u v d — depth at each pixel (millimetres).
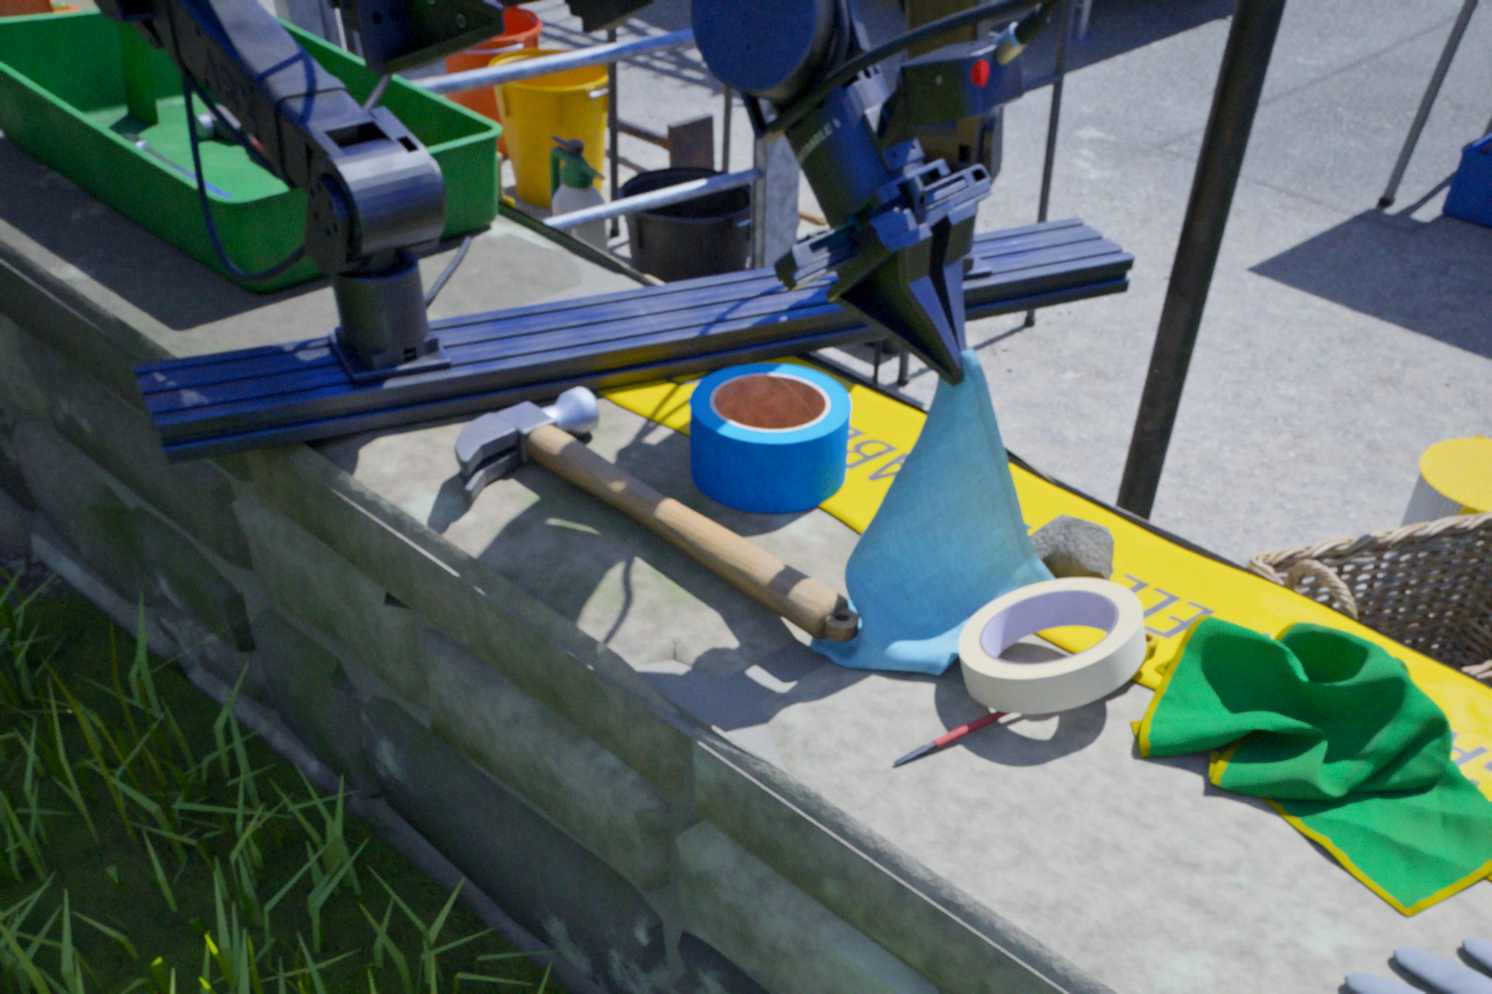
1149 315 3419
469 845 1175
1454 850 763
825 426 951
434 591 968
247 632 1309
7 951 1189
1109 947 721
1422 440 3054
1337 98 4472
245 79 946
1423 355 3323
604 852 1000
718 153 4006
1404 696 779
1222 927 725
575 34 4627
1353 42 4822
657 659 878
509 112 3550
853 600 867
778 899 874
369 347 1001
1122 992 708
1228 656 849
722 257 3079
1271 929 726
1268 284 3558
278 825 1303
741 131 4125
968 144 1056
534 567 929
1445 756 787
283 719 1330
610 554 935
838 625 856
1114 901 735
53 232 1221
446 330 1063
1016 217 3785
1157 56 4698
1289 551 2142
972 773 800
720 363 1101
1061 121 4276
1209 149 1075
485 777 1115
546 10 4771
